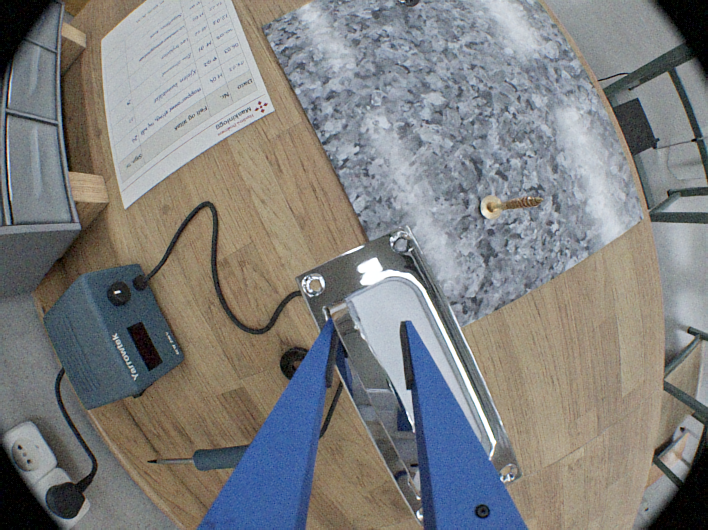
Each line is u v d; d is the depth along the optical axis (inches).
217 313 10.18
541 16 7.49
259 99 9.00
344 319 3.88
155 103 9.31
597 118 7.88
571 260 8.71
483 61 8.11
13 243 5.07
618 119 34.56
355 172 9.02
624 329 8.89
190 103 9.20
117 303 7.80
